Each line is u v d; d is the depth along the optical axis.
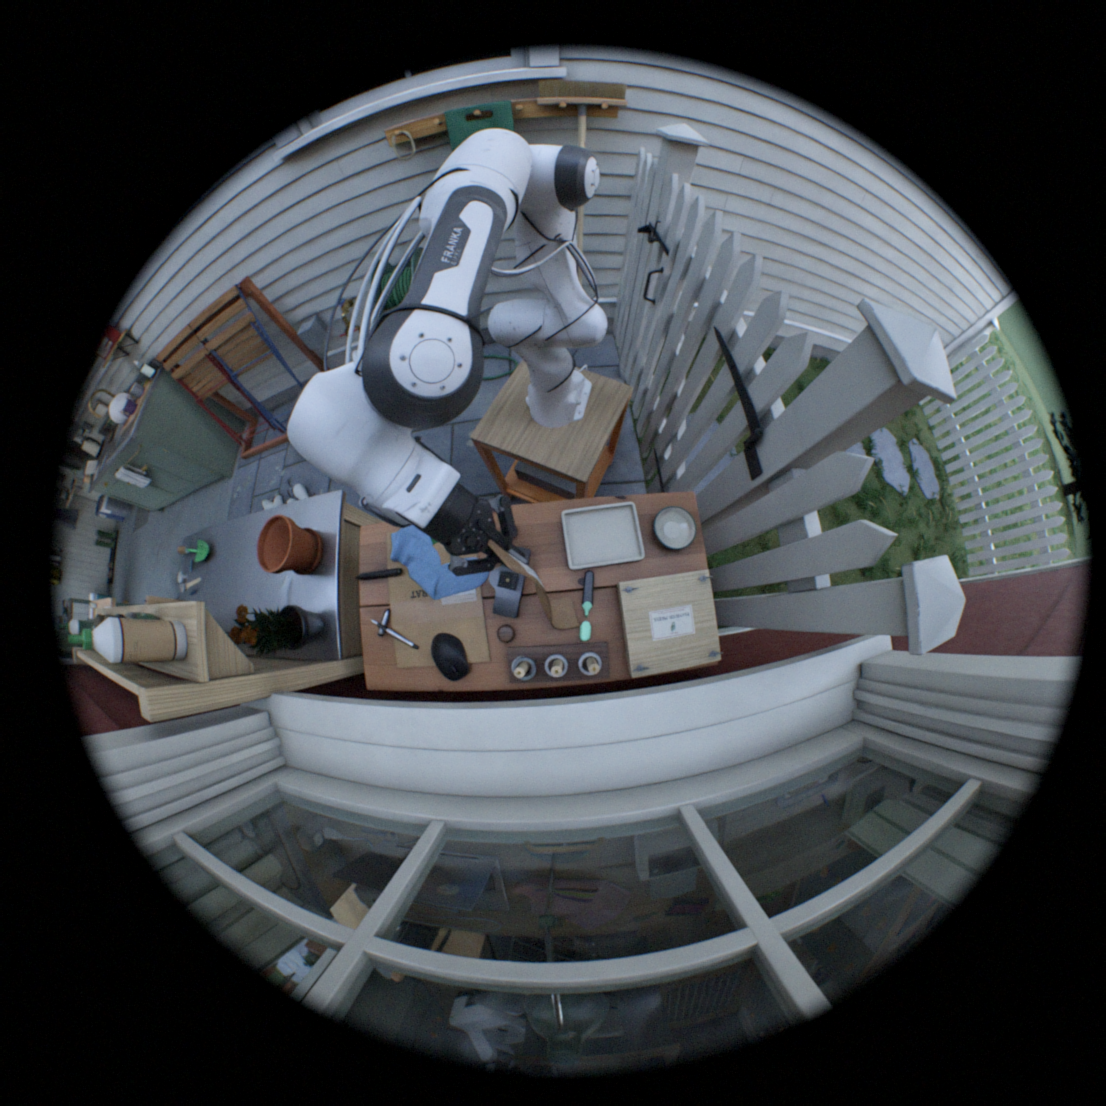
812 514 0.456
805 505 0.427
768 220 0.744
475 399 1.528
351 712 0.379
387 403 0.197
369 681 0.586
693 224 0.476
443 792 0.354
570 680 0.574
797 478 0.436
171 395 0.821
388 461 0.273
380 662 0.593
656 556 0.629
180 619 0.250
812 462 0.445
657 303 0.849
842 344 1.430
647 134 0.452
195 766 0.179
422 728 0.376
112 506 1.179
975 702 0.155
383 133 0.307
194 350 0.772
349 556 0.707
